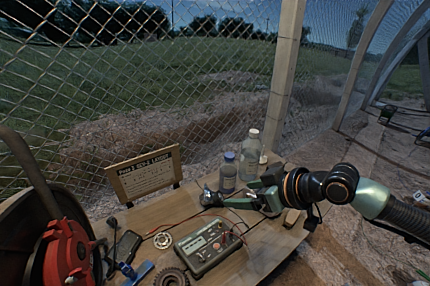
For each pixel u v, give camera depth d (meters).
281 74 1.128
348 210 1.370
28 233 0.247
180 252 0.476
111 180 0.547
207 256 0.471
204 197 0.642
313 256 1.047
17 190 1.430
